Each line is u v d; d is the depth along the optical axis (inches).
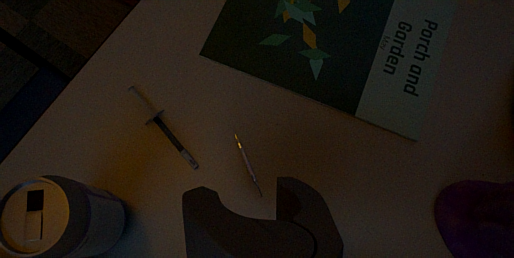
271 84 16.19
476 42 17.00
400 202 14.92
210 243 7.52
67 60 48.47
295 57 16.40
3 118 26.68
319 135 15.64
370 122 15.65
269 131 15.65
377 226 14.65
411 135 15.50
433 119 15.92
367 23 16.94
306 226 7.87
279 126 15.72
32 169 15.04
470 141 15.68
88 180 14.96
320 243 7.30
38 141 15.37
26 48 26.37
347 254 14.34
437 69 16.36
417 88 16.09
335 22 16.93
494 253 12.59
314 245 7.25
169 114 15.78
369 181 15.14
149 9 17.18
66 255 10.59
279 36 16.68
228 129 15.64
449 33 17.10
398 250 14.41
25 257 9.92
